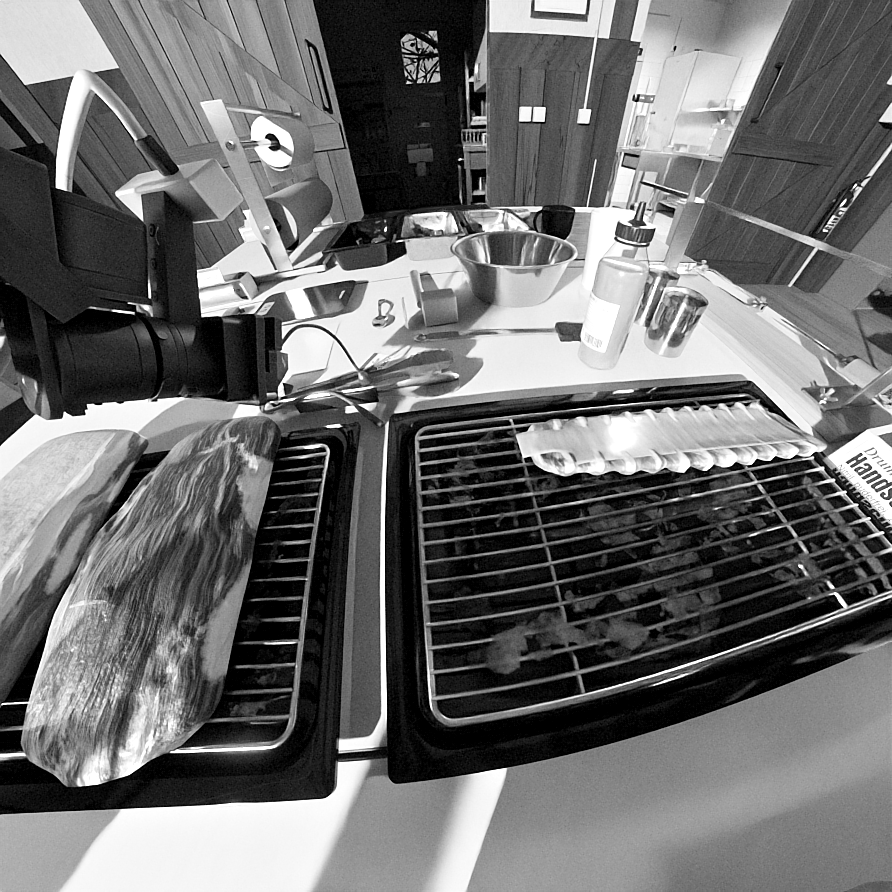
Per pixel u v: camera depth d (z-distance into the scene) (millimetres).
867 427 318
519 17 1145
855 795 141
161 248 150
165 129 1223
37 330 105
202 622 177
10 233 88
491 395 387
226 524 221
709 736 168
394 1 2783
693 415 301
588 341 393
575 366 423
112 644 158
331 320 536
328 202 876
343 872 134
